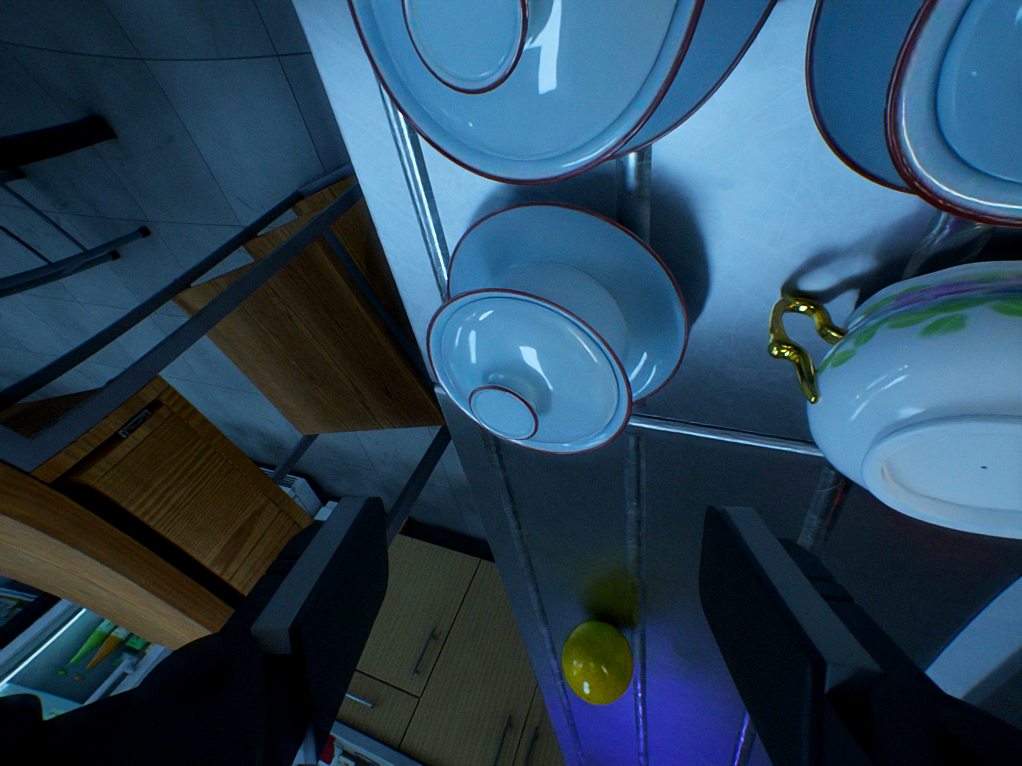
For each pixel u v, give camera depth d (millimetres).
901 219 204
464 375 245
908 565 324
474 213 269
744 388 279
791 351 212
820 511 316
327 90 256
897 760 55
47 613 2444
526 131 157
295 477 2771
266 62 1230
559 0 130
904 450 181
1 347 3085
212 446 713
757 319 250
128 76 1425
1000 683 369
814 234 216
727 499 344
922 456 180
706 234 232
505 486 436
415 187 269
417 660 2088
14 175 1873
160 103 1439
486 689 2011
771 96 192
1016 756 56
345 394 1162
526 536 487
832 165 199
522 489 434
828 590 82
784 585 76
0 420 880
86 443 610
